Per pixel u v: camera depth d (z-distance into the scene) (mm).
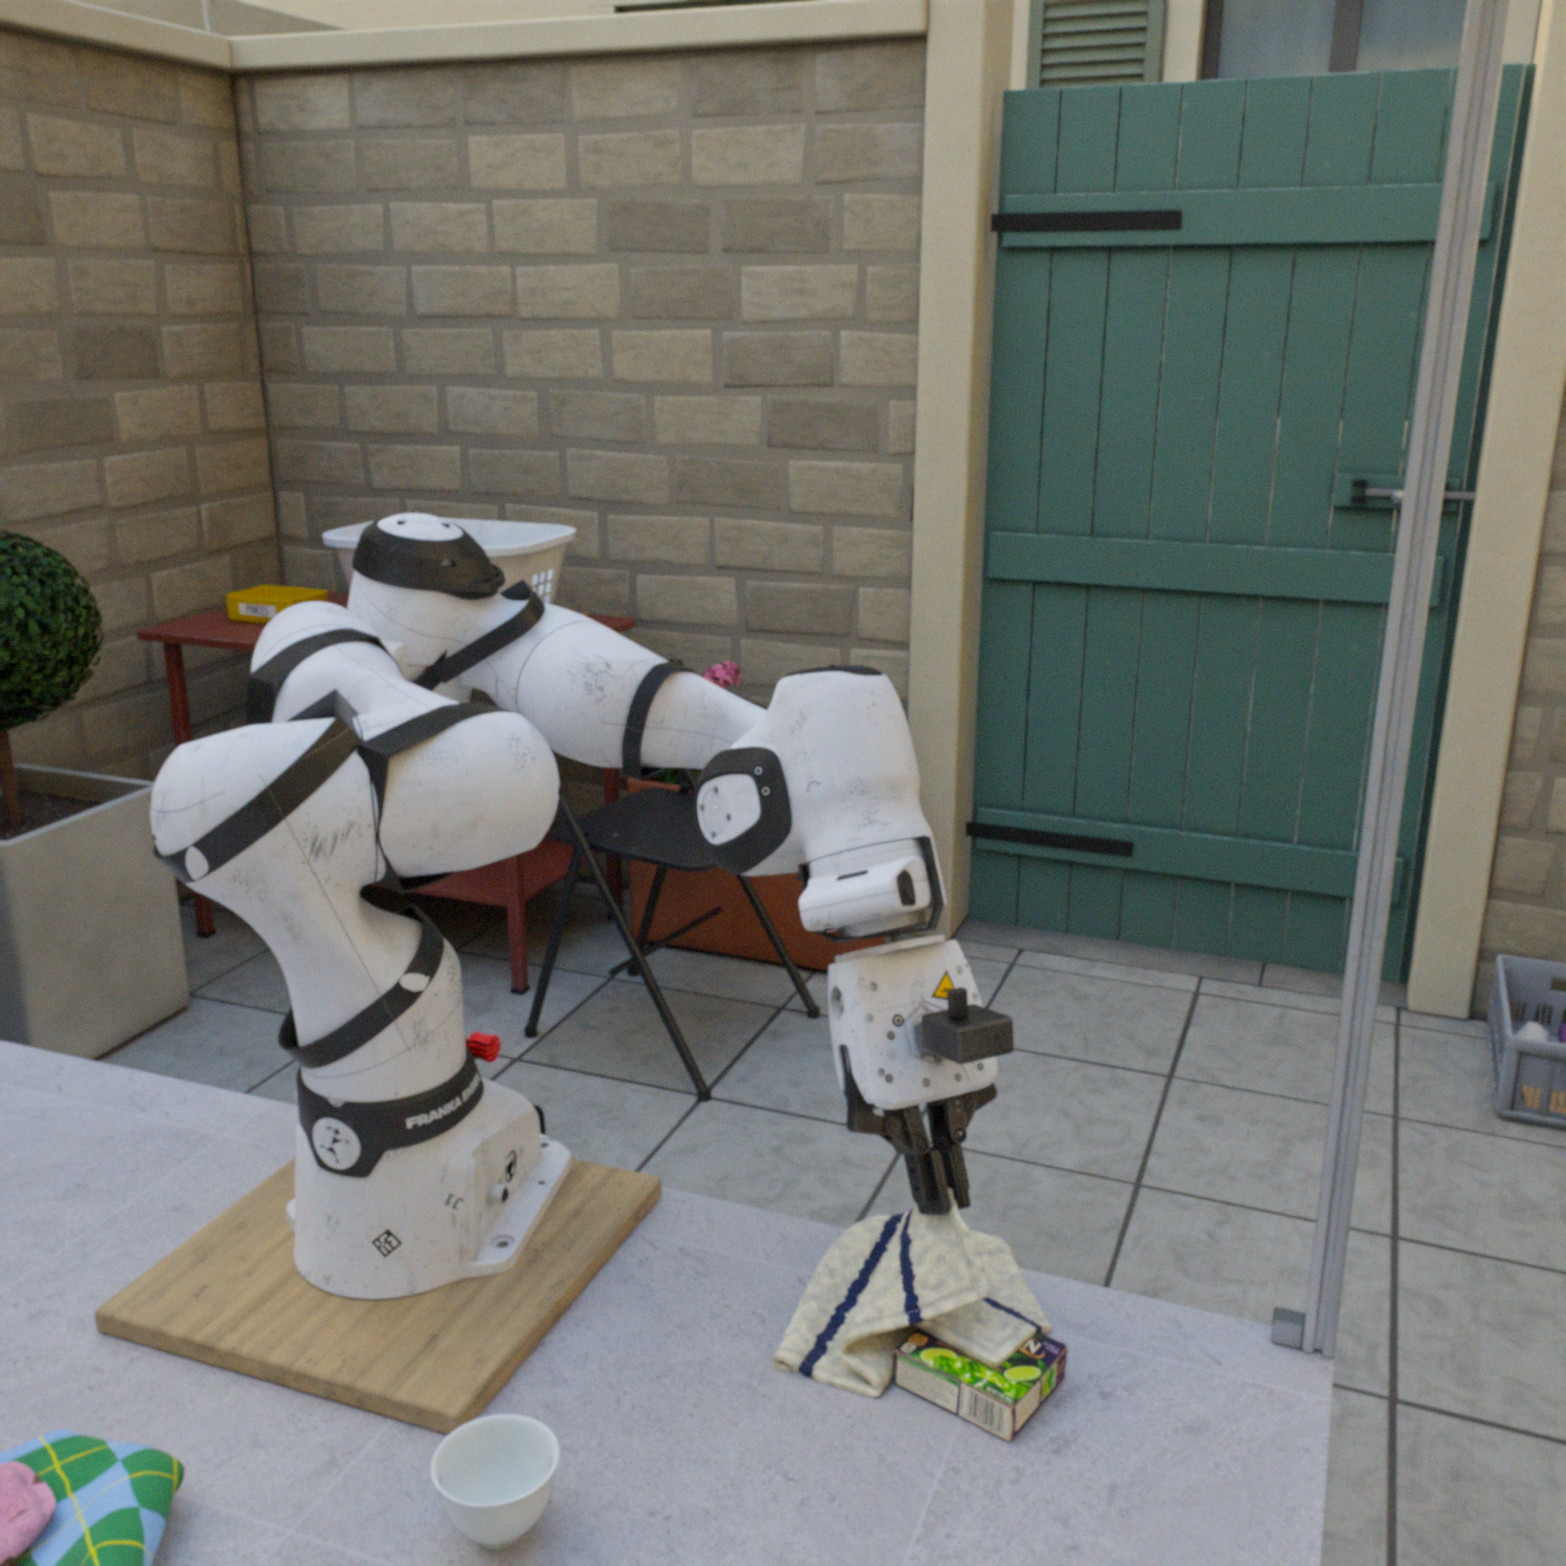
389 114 3580
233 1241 1107
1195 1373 1001
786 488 3480
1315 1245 998
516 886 3259
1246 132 2996
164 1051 3085
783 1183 2628
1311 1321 1013
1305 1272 2398
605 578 3711
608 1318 1051
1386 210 2925
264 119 3703
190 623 3474
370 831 964
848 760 1003
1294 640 3222
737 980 3407
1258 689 3276
